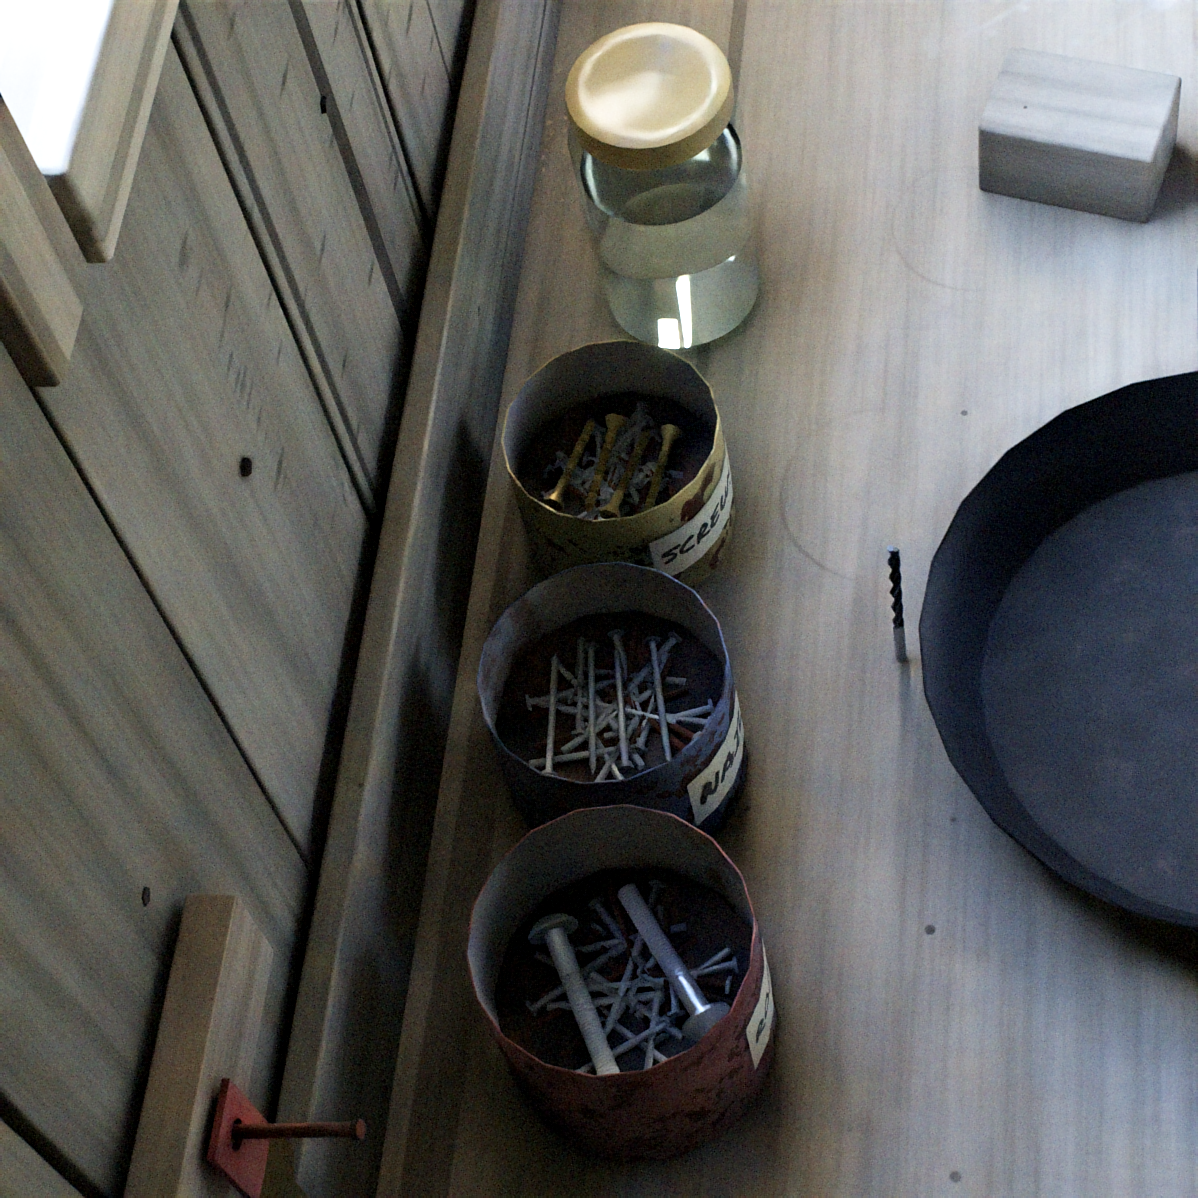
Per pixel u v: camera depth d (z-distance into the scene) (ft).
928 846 2.838
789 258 3.300
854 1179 2.652
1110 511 3.020
